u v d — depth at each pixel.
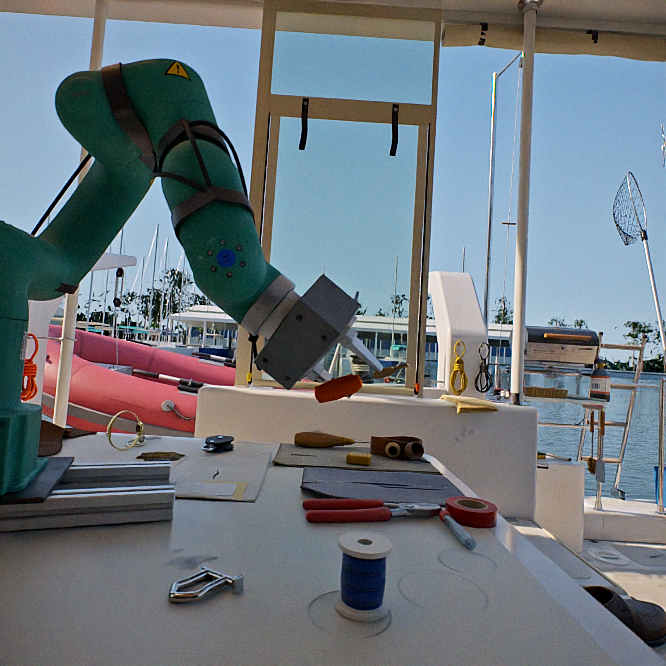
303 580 0.375
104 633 0.290
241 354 1.505
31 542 0.415
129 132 0.505
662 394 2.578
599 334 2.690
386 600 0.342
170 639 0.288
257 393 1.414
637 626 0.761
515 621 0.333
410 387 1.506
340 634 0.304
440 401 1.433
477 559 0.438
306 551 0.432
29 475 0.477
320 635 0.302
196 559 0.401
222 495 0.581
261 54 1.575
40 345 2.452
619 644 0.314
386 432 1.408
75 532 0.443
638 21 1.632
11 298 0.476
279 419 1.406
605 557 2.246
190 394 2.815
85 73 0.479
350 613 0.322
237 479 0.665
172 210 0.436
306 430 1.405
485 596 0.367
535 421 1.416
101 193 0.595
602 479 2.357
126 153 0.536
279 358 0.513
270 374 0.536
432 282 2.790
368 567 0.326
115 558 0.394
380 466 0.794
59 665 0.258
